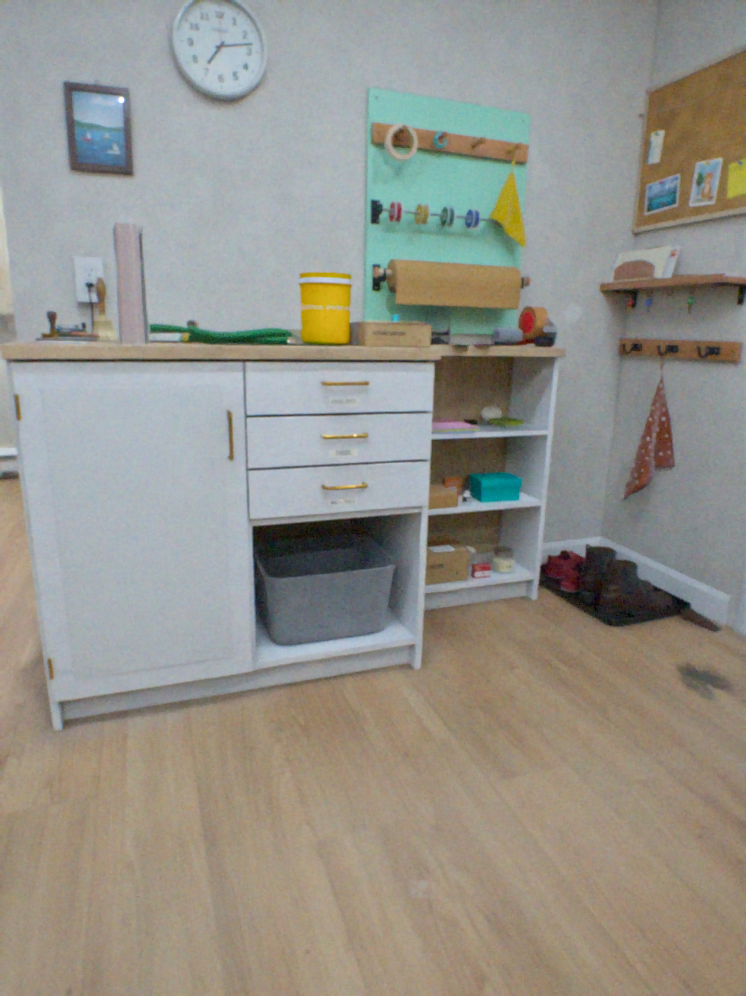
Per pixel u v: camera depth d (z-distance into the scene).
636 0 2.035
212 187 1.747
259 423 1.370
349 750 1.365
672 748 1.388
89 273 1.666
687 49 1.974
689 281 1.885
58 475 1.254
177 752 1.343
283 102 1.754
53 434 1.233
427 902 0.996
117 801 1.196
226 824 1.148
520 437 2.168
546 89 2.007
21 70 1.529
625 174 2.182
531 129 2.023
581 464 2.428
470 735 1.425
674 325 2.119
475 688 1.617
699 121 1.942
